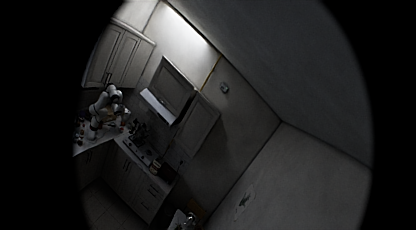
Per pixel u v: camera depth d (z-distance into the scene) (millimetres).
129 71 1927
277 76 1000
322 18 333
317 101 755
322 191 934
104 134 1867
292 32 501
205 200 2708
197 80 2212
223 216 2231
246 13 661
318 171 1066
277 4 444
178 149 2502
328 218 785
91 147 1564
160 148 2520
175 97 1981
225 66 2138
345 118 610
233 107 2273
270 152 2034
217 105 2282
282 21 498
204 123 2041
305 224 913
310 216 913
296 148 1516
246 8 623
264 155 2158
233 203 2177
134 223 2264
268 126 2307
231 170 2529
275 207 1296
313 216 892
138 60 1972
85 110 1779
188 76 2206
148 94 1921
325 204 857
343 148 882
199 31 2040
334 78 486
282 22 503
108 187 2295
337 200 792
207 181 2611
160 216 2576
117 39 1408
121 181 2165
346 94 484
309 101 850
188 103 2142
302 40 488
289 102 1226
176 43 2098
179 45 2103
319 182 1000
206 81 2159
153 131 2454
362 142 594
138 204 2245
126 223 2156
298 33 477
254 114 2277
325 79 544
